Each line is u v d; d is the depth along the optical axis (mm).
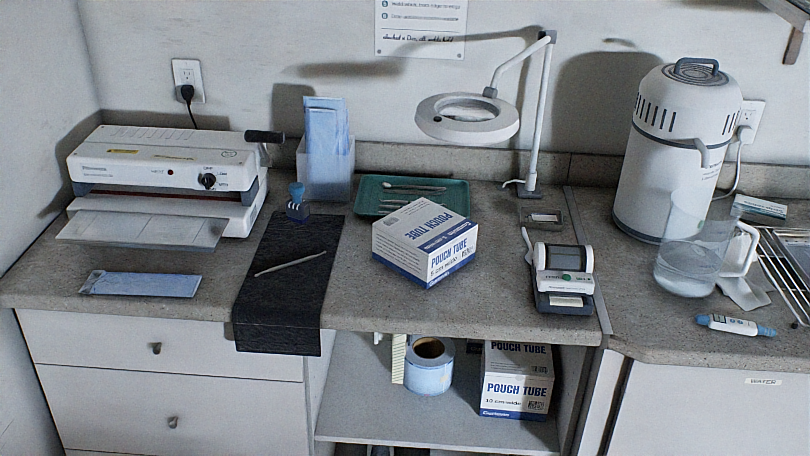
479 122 1298
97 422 1590
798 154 1745
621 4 1577
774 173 1753
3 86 1389
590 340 1331
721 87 1406
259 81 1733
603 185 1803
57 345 1465
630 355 1311
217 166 1504
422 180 1782
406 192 1740
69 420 1593
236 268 1462
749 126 1694
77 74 1676
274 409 1527
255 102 1765
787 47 1603
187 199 1576
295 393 1496
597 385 1392
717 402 1372
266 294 1385
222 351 1443
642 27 1601
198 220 1502
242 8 1637
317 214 1648
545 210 1677
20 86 1446
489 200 1735
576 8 1588
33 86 1494
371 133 1791
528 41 1636
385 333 1453
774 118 1698
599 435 1469
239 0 1628
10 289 1380
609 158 1761
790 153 1745
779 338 1322
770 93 1665
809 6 1379
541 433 1634
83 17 1673
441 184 1780
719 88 1403
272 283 1416
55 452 1674
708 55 1626
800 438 1411
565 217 1677
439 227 1455
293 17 1641
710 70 1486
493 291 1421
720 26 1588
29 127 1488
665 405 1385
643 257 1541
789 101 1672
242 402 1522
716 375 1334
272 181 1785
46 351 1477
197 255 1498
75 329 1437
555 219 1647
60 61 1596
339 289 1412
